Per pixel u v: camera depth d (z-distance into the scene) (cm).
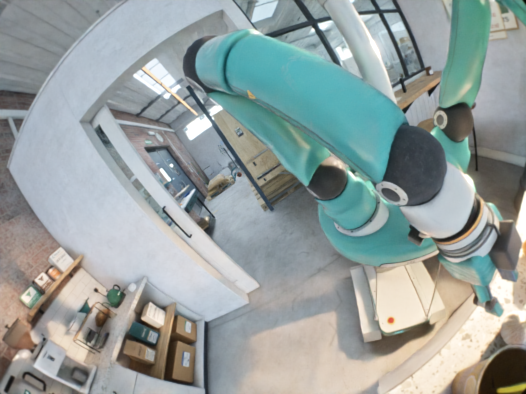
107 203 84.0
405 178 8.9
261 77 11.4
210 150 749.4
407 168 8.6
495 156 66.8
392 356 50.1
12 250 35.5
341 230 41.0
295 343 89.7
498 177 59.4
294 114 12.1
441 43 63.0
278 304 125.8
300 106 11.2
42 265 56.7
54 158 61.9
